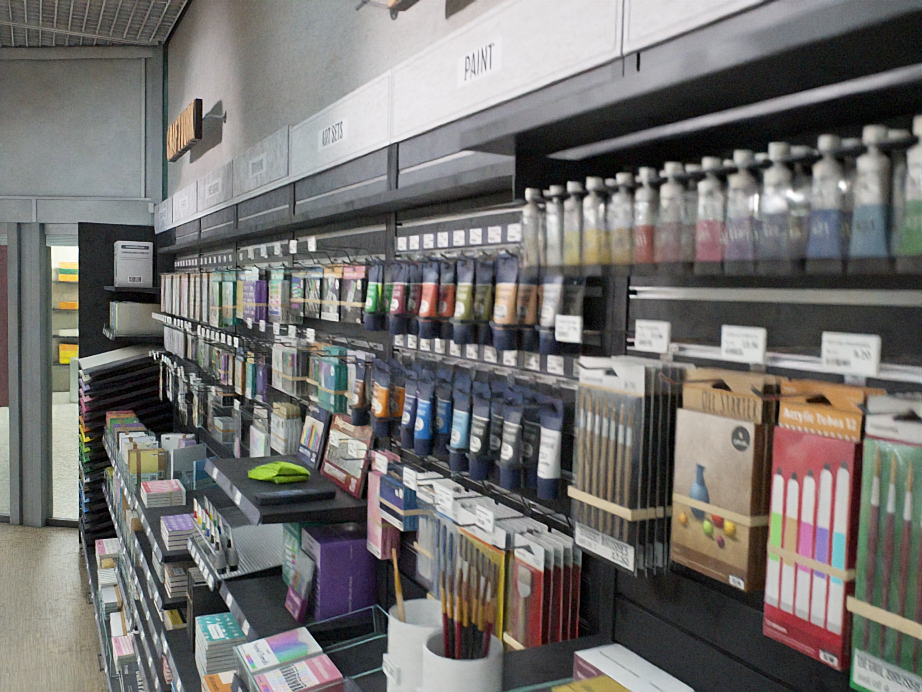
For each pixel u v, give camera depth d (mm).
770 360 1003
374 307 1866
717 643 1076
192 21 5025
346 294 2165
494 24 1567
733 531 958
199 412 3916
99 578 4477
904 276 841
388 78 2037
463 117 1697
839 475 838
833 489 845
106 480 5239
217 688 2164
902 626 744
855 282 892
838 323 911
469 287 1458
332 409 2253
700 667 1104
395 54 2206
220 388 3486
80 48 6026
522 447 1396
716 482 982
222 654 2359
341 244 2388
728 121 917
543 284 1387
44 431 6319
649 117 883
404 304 1736
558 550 1313
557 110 910
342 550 2107
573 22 1337
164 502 3353
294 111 3066
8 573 5320
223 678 2220
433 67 1807
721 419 974
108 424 4961
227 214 3800
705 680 1096
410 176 1946
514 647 1337
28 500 6355
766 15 998
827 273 764
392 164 2031
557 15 1378
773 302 991
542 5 1419
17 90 6148
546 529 1408
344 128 2327
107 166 6079
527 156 1137
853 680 802
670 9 1134
